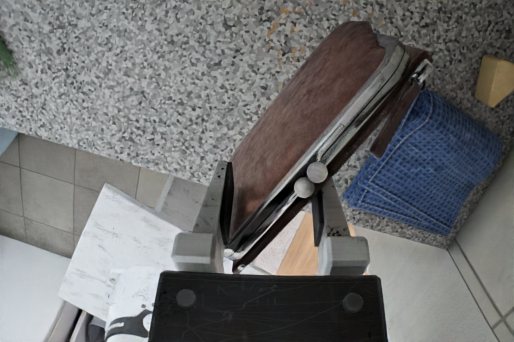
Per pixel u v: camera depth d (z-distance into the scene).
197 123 0.350
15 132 1.225
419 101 0.325
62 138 0.355
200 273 0.110
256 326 0.098
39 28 0.290
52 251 1.659
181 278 0.108
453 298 0.398
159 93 0.332
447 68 0.314
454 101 0.333
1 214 1.536
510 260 0.326
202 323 0.098
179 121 0.348
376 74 0.113
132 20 0.293
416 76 0.111
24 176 1.418
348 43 0.145
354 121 0.119
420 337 0.435
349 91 0.125
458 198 0.384
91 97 0.331
